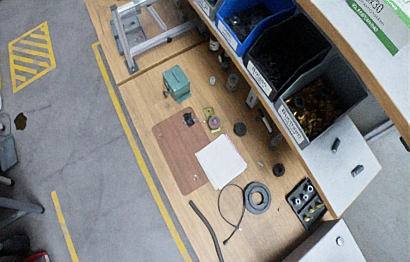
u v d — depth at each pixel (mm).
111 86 2205
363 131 677
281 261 873
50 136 1992
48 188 1816
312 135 618
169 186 997
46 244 1643
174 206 967
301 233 935
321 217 932
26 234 1656
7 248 1396
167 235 1739
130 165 1931
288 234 933
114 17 894
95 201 1805
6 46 2394
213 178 993
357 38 349
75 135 2007
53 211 1748
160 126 1094
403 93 312
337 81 655
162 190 1867
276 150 1073
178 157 1043
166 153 1047
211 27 794
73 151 1951
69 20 2541
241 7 774
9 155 1898
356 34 353
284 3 716
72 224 1723
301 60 710
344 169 613
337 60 622
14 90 2163
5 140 1921
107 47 1263
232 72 1224
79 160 1924
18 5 2673
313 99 670
